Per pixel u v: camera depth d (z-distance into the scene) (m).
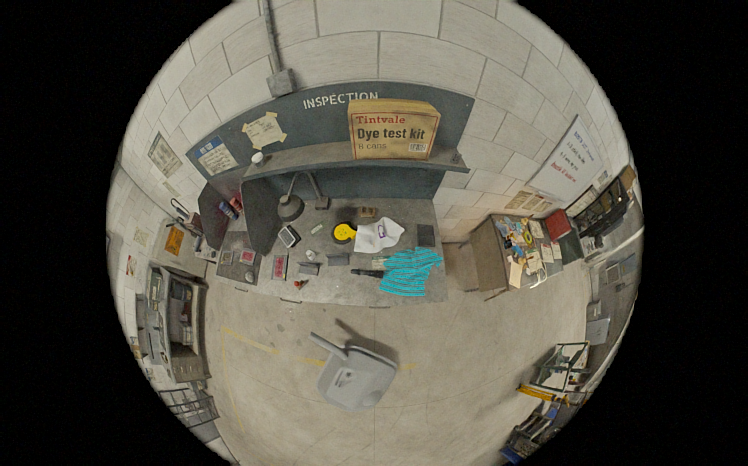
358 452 0.543
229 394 0.695
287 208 0.537
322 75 0.348
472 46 0.178
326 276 0.806
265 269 0.810
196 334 0.904
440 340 1.351
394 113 0.379
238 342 1.204
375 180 0.872
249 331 1.308
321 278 0.800
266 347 1.250
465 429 0.623
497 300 1.490
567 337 0.846
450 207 1.142
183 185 0.621
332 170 0.792
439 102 0.429
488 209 1.131
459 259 1.753
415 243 0.888
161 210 0.733
